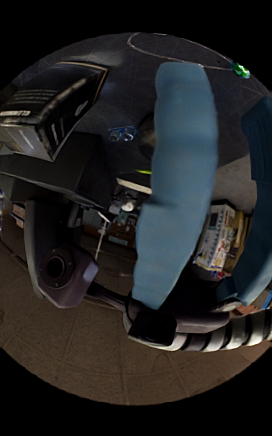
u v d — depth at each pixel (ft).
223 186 4.979
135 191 1.522
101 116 0.320
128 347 2.125
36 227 0.559
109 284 6.632
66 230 1.047
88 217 17.083
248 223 5.988
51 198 1.061
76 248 0.301
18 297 1.788
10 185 0.421
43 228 0.649
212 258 6.077
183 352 1.736
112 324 3.289
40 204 0.584
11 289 1.784
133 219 17.220
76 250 0.295
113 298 0.380
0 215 2.345
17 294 1.871
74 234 1.329
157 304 0.179
